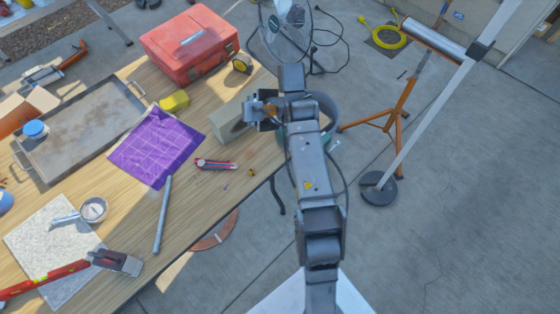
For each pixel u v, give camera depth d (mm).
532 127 1958
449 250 1604
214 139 1071
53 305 824
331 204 498
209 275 1557
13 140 1077
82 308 824
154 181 995
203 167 1005
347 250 1609
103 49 2325
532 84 2124
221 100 1152
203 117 1116
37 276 859
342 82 2149
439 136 1933
